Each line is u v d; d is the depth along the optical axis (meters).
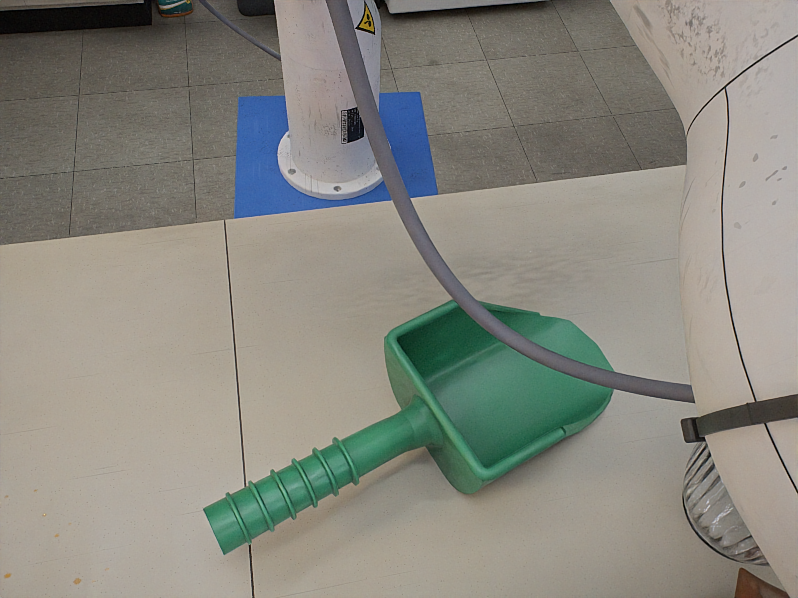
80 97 2.037
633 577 0.383
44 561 0.374
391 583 0.375
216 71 2.131
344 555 0.382
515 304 0.481
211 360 0.446
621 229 0.524
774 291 0.138
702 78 0.173
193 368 0.442
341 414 0.429
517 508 0.401
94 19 2.191
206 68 2.137
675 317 0.481
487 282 0.490
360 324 0.466
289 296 0.476
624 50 2.279
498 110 2.091
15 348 0.445
